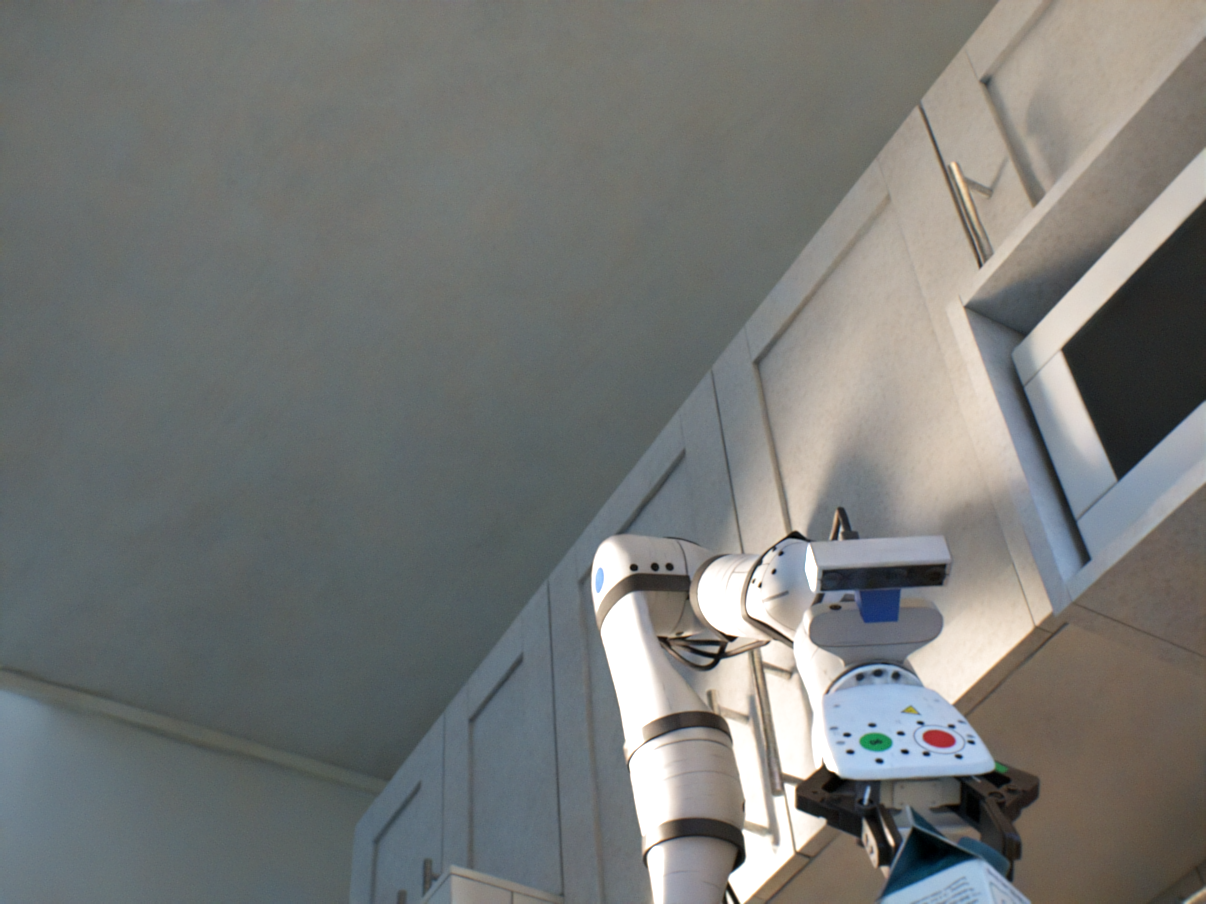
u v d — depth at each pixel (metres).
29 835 2.896
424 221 2.483
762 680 1.584
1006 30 1.691
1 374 2.630
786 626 1.290
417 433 2.753
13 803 2.921
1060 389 1.324
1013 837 0.987
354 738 3.251
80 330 2.583
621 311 2.610
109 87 2.319
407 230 2.492
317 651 3.084
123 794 3.040
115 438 2.726
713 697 1.650
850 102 2.391
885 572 1.107
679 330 2.641
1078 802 1.479
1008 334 1.456
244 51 2.292
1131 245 1.312
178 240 2.484
